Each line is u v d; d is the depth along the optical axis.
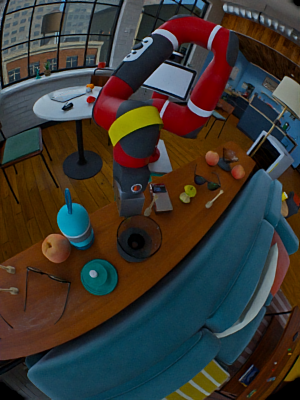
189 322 0.256
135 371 0.153
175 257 0.422
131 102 0.237
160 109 0.547
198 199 0.584
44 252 0.282
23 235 0.892
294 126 3.220
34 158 1.356
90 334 0.294
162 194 0.529
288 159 1.263
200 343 0.197
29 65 0.900
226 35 0.194
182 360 0.166
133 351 0.192
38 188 1.172
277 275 0.596
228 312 0.249
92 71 1.364
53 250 0.282
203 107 0.445
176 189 0.587
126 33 1.238
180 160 1.895
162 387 0.105
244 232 0.457
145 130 0.244
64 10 0.522
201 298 0.299
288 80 0.569
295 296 0.965
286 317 0.769
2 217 0.890
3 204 0.956
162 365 0.167
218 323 0.239
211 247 0.425
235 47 0.215
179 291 0.314
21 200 1.049
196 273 0.350
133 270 0.373
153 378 0.130
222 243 0.416
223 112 4.446
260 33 1.033
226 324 0.230
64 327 0.225
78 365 0.134
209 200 0.597
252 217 0.514
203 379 0.254
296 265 1.300
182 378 0.124
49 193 1.179
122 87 0.299
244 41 1.675
